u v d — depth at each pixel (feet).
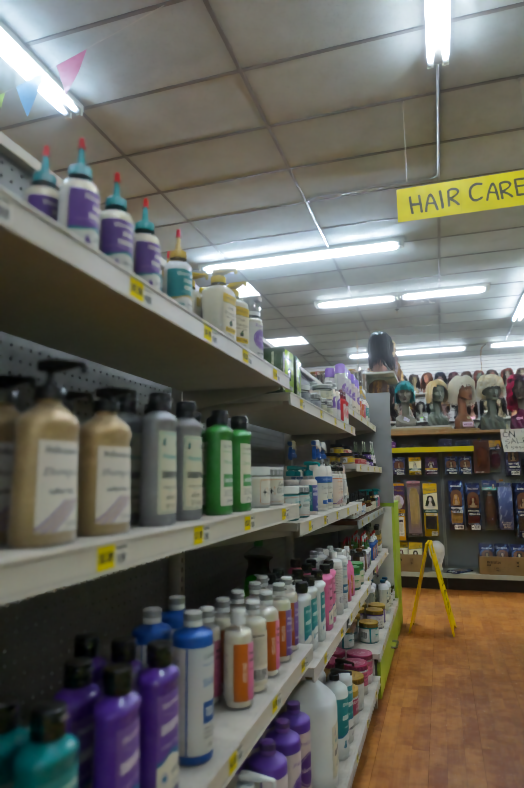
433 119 13.274
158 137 13.833
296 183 16.131
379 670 8.227
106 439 2.242
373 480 12.440
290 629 4.166
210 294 3.743
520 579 15.918
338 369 9.108
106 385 4.212
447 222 18.697
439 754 6.743
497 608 14.134
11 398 2.037
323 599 5.389
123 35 10.620
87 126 13.380
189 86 12.061
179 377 4.473
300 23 10.390
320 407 6.582
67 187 2.238
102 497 2.197
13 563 1.559
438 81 11.846
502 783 6.079
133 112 12.872
